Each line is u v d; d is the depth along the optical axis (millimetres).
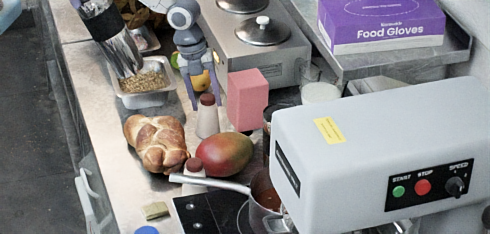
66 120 3640
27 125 3946
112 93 2551
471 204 1625
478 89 1635
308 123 1546
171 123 2339
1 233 3396
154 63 2581
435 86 1640
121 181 2249
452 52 1854
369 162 1476
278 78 2539
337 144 1501
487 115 1571
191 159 2146
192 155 2337
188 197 2108
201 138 2394
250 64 2486
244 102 2274
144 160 2244
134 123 2349
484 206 1646
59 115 4009
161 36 2798
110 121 2446
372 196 1511
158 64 2578
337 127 1537
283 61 2513
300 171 1486
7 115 4002
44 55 3981
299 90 2578
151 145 2287
